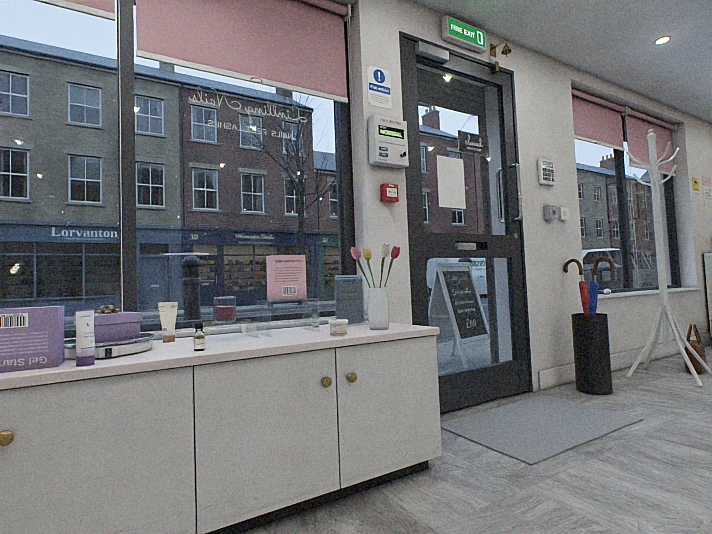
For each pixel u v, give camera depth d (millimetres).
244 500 1169
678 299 3718
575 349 2584
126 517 1021
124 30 1655
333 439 1324
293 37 2005
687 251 4002
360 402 1384
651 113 3775
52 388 962
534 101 2805
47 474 947
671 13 2485
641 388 2578
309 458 1278
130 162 1636
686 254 4010
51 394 960
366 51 2105
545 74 2890
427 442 1519
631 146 3650
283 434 1240
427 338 1550
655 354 3407
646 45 2824
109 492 1006
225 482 1146
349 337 1368
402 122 2120
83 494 979
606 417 2065
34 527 929
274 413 1230
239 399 1180
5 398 918
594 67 3095
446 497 1371
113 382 1025
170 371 1092
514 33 2626
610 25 2581
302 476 1263
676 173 4075
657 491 1357
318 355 1316
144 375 1061
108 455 1010
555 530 1170
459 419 2121
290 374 1263
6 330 976
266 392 1222
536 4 2355
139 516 1035
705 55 2985
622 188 3597
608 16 2490
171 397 1090
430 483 1470
